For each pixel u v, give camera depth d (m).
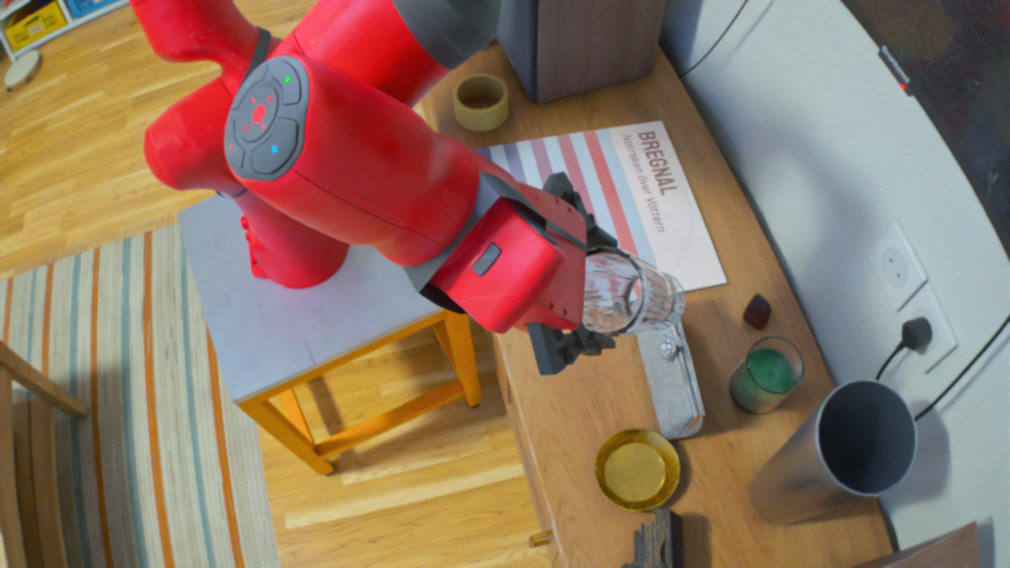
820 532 0.802
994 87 0.414
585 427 0.891
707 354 0.932
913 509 0.773
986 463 0.599
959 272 0.624
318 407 1.520
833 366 0.958
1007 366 0.553
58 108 2.055
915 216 0.688
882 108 0.697
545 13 0.977
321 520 1.397
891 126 0.690
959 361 0.648
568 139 1.110
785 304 0.964
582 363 0.934
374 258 1.088
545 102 1.160
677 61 1.250
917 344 0.682
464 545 1.366
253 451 1.466
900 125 0.672
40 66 2.185
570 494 0.850
